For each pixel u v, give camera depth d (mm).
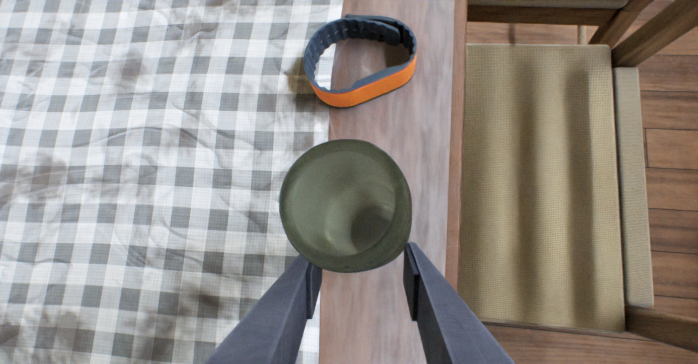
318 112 269
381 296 240
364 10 283
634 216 510
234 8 296
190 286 255
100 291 262
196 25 297
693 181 936
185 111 283
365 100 262
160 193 272
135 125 286
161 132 282
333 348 237
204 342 246
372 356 233
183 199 269
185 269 258
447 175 250
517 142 549
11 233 280
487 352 83
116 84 295
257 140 270
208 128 277
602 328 488
